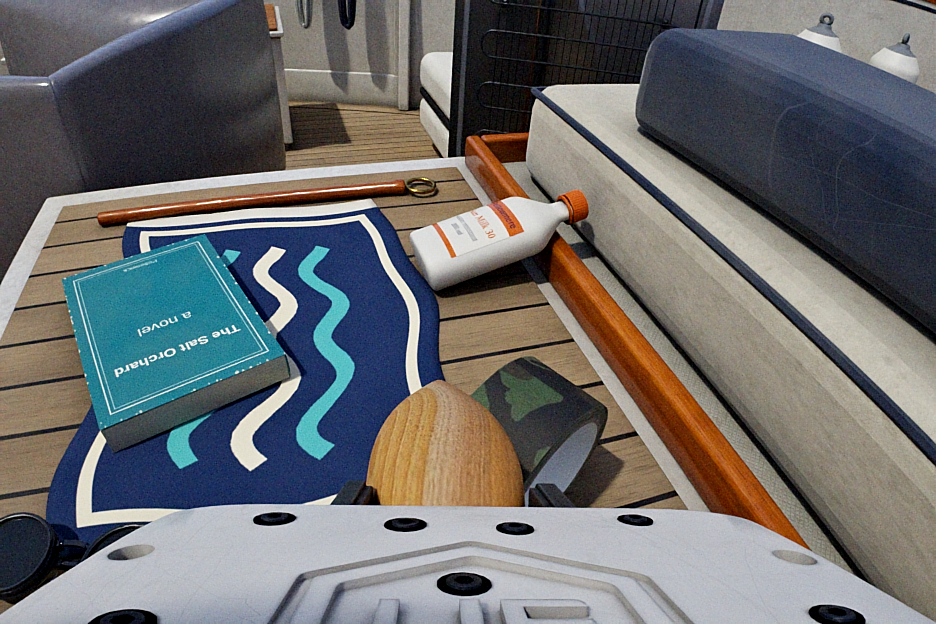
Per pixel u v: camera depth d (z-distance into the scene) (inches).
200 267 18.51
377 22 92.74
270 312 18.56
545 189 25.64
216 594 1.99
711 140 16.91
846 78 15.14
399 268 20.96
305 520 2.97
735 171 16.34
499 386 11.28
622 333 16.86
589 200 21.61
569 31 42.02
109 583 2.07
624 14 39.59
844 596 2.09
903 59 72.83
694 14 39.42
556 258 20.22
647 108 19.34
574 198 20.43
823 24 75.02
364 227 23.08
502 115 47.31
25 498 12.57
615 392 17.02
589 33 40.95
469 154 27.93
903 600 10.67
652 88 18.87
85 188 25.52
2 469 13.11
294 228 22.70
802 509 13.85
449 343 17.98
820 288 13.42
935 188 11.01
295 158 82.39
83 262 20.17
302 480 13.68
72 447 13.80
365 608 1.99
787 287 13.70
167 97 31.07
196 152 35.07
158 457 13.86
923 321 12.06
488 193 26.12
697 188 17.31
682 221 16.66
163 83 30.55
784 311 13.34
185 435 14.47
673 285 17.38
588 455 13.18
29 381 15.47
